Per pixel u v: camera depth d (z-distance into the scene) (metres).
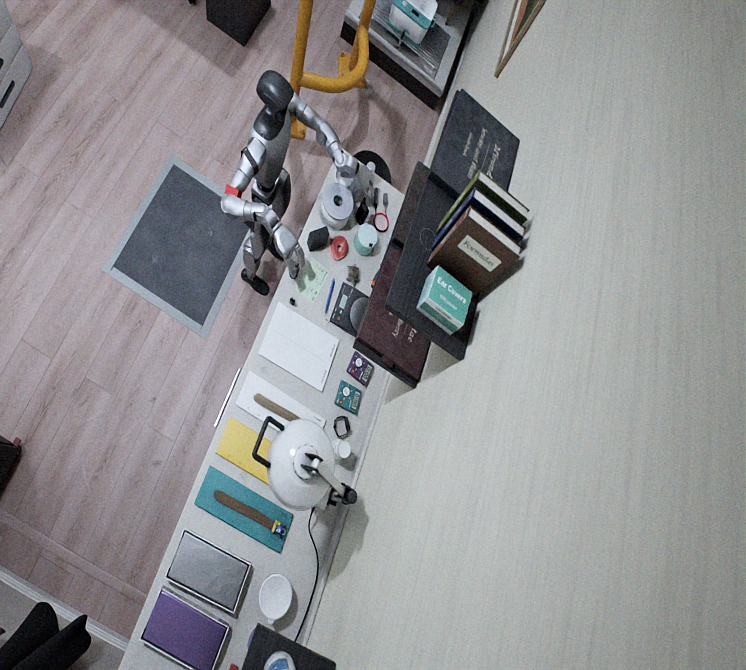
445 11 3.583
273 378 1.650
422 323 1.038
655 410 0.461
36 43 2.477
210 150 2.726
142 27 2.756
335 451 1.591
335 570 1.431
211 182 2.677
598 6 1.063
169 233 2.511
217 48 2.920
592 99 0.903
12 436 2.003
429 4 3.355
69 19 2.588
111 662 1.733
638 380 0.501
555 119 1.068
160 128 2.641
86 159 2.435
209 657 1.328
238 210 1.560
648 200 0.603
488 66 2.273
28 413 2.051
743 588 0.312
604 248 0.667
